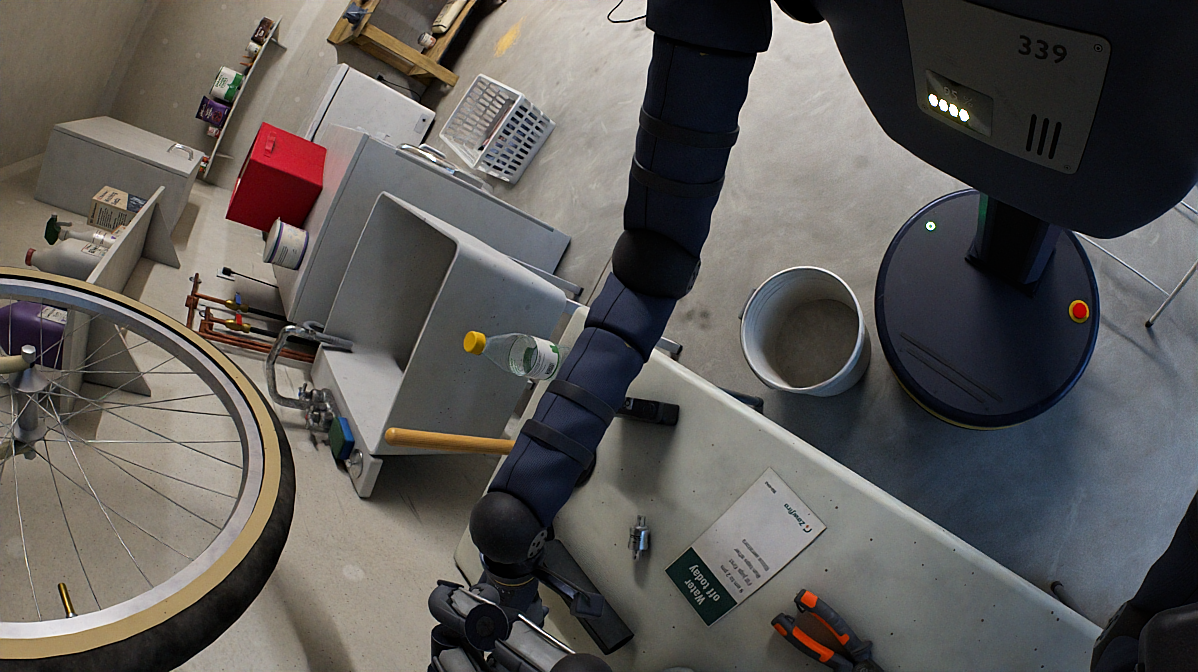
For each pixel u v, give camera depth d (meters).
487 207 1.678
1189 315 0.561
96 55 1.558
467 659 0.133
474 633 0.131
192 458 0.732
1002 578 0.349
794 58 1.497
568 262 1.985
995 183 0.264
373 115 2.960
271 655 0.484
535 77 2.555
